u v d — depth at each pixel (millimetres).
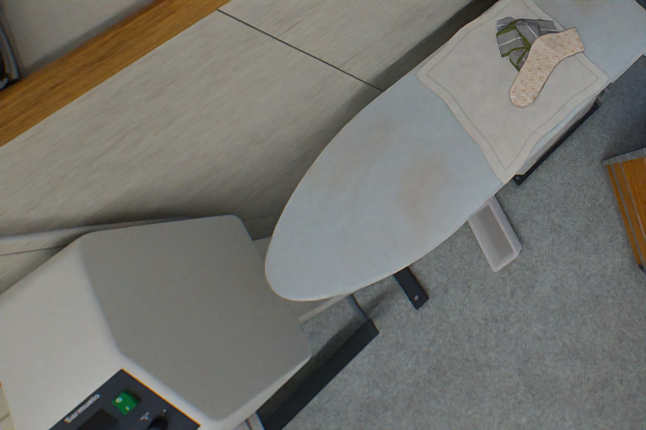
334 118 1099
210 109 741
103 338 593
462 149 870
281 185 1158
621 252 1581
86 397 574
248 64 729
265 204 1172
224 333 744
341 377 1422
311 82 905
